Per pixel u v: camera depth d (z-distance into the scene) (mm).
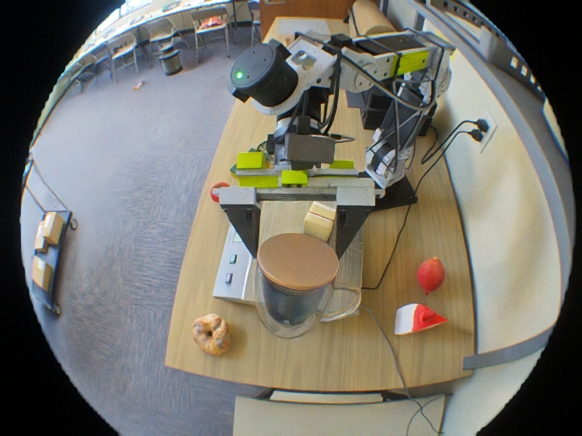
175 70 2676
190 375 1247
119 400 1086
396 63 306
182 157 2007
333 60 254
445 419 535
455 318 560
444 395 566
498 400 326
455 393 551
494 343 457
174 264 1573
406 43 324
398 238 665
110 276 1513
